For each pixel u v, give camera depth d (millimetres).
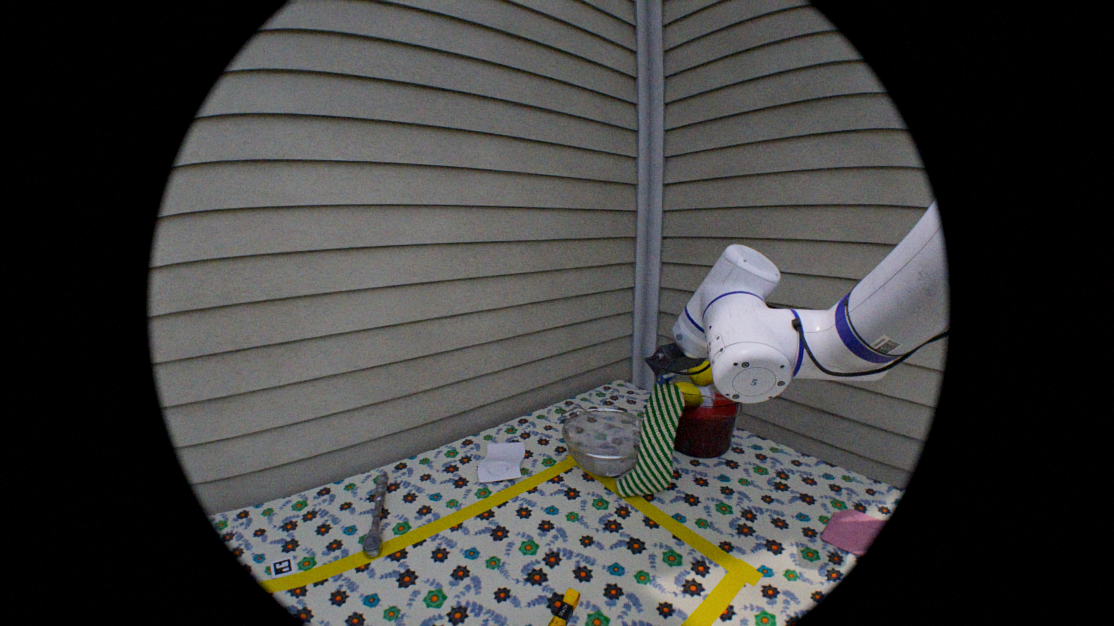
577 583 598
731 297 507
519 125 1078
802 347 429
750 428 1251
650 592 571
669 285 1462
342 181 820
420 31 855
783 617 474
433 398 1057
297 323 808
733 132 1151
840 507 708
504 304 1146
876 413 903
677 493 823
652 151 1424
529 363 1258
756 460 924
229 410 738
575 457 867
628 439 1063
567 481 885
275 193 736
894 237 820
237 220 702
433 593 574
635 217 1464
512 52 1021
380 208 889
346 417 913
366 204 867
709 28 1134
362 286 884
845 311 375
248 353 755
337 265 847
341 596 545
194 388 682
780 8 918
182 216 628
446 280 1028
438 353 1048
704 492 819
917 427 797
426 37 866
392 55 831
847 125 865
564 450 1017
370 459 964
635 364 1601
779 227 1082
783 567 584
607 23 1218
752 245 1169
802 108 962
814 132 943
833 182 933
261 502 793
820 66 888
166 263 613
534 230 1173
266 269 754
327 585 564
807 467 870
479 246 1071
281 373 799
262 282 750
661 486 780
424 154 924
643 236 1494
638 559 645
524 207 1145
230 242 696
